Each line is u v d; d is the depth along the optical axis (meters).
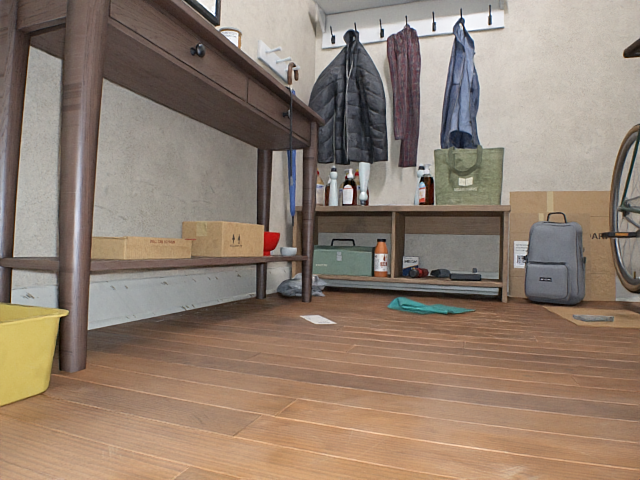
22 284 1.027
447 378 0.821
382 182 2.699
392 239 2.276
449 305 1.924
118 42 0.933
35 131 1.049
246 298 1.996
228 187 1.902
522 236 2.375
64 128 0.792
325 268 2.453
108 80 1.261
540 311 1.779
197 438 0.536
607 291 2.210
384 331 1.284
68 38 0.793
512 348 1.085
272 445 0.525
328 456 0.500
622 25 2.268
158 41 0.985
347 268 2.419
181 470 0.457
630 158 2.249
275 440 0.539
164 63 1.045
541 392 0.742
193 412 0.621
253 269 2.117
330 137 2.681
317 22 2.868
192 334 1.164
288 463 0.481
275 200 2.348
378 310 1.720
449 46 2.579
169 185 1.535
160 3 0.975
